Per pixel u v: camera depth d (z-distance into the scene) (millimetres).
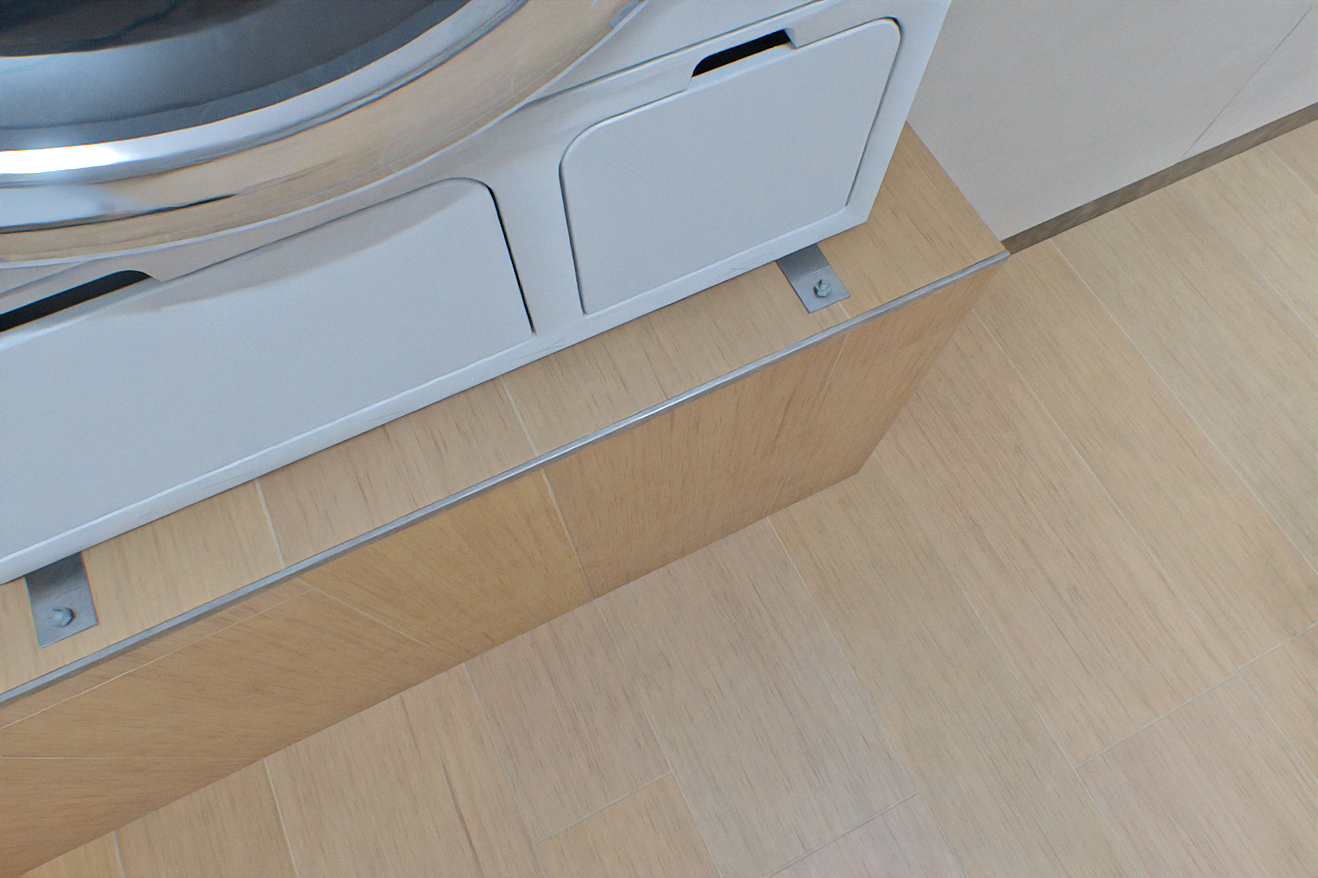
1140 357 1060
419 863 834
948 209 578
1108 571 953
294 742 869
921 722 888
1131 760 875
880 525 972
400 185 331
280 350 387
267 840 841
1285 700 899
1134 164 925
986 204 835
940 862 837
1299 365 1057
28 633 463
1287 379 1049
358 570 523
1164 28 687
